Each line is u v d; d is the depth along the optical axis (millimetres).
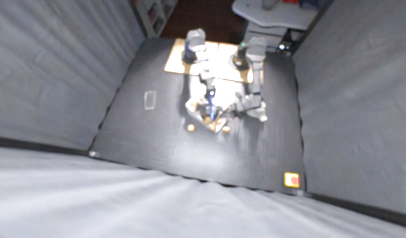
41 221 103
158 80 984
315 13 1579
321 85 723
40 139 547
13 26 412
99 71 785
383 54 443
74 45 617
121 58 941
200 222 183
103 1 715
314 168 679
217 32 2537
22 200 137
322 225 266
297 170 751
